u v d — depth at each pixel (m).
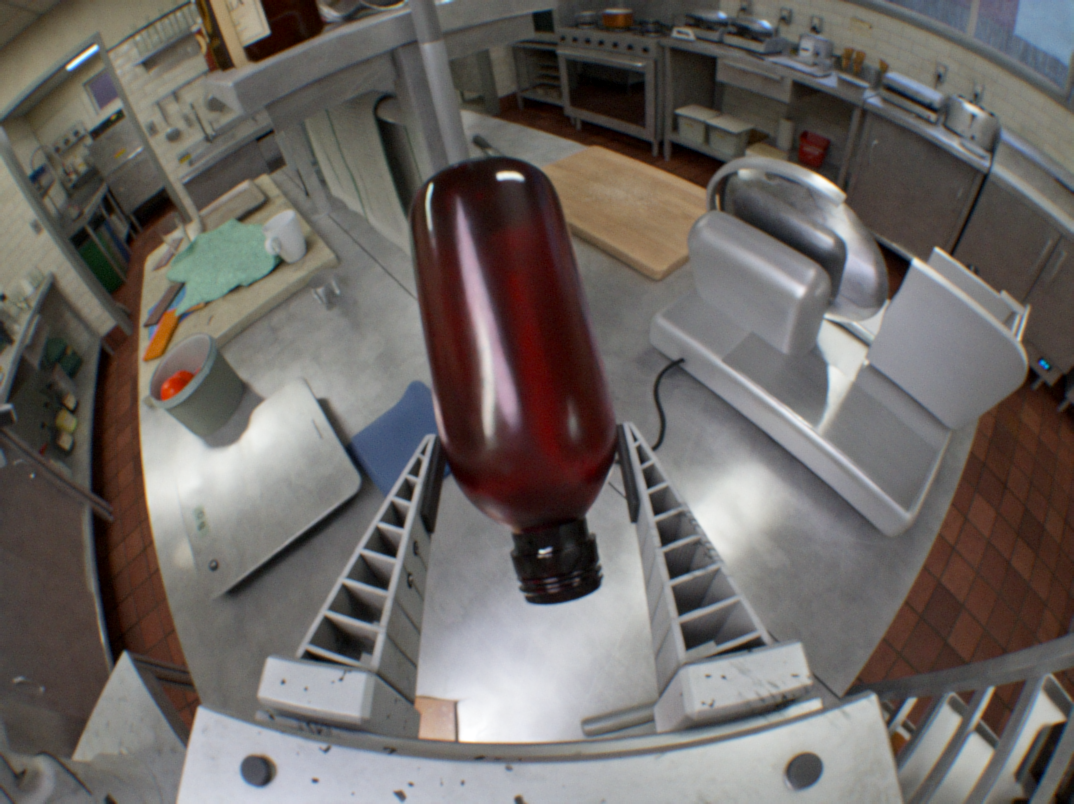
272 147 2.193
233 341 0.826
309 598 0.504
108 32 1.214
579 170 0.971
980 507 1.171
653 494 0.117
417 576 0.112
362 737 0.068
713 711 0.063
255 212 1.139
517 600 0.484
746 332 0.557
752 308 0.499
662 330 0.591
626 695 0.406
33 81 0.994
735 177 0.441
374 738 0.069
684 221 0.811
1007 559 1.016
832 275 0.433
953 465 0.476
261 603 0.502
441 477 0.140
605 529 0.521
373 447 0.614
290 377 0.735
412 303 0.797
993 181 1.086
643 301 0.728
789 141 2.366
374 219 0.636
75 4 0.884
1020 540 1.033
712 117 2.388
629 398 0.623
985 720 0.712
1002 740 0.161
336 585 0.096
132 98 1.657
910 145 1.388
